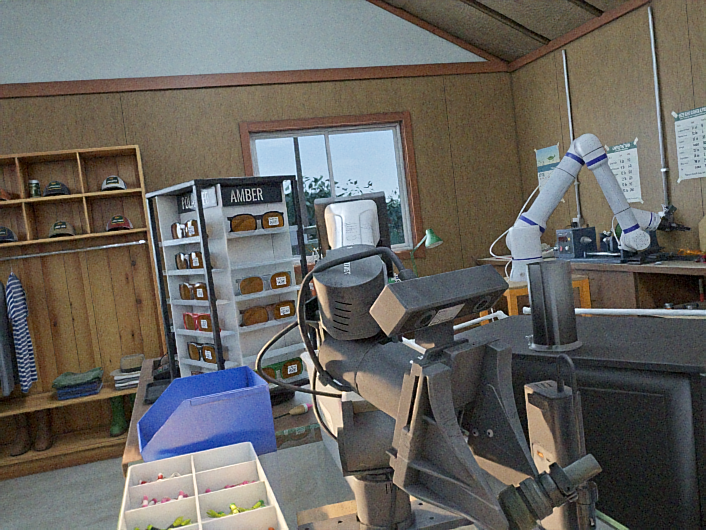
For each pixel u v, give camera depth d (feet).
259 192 4.635
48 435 13.357
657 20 12.036
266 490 2.843
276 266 4.729
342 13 15.716
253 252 4.604
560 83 15.104
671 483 5.456
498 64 16.913
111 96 14.262
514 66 16.695
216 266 4.418
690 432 5.290
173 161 14.688
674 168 12.126
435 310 1.482
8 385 12.672
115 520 10.160
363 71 15.856
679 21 11.551
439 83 16.512
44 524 10.328
